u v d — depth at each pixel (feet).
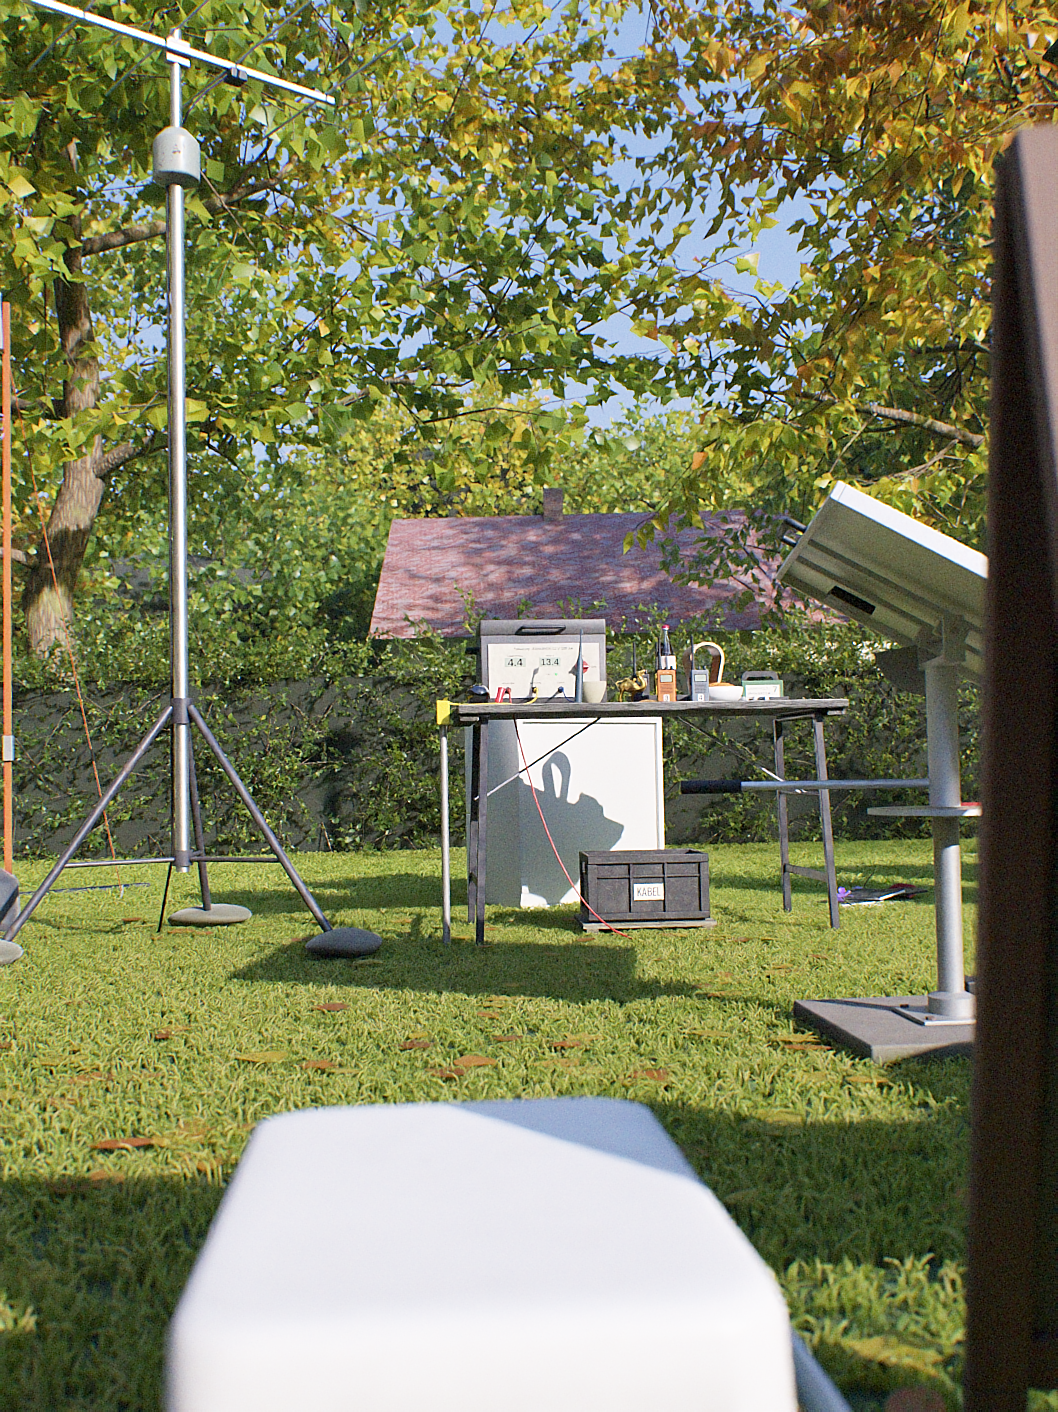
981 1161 2.629
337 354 51.512
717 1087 7.748
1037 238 2.141
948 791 8.964
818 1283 4.813
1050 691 2.441
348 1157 2.531
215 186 62.510
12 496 56.435
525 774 17.626
